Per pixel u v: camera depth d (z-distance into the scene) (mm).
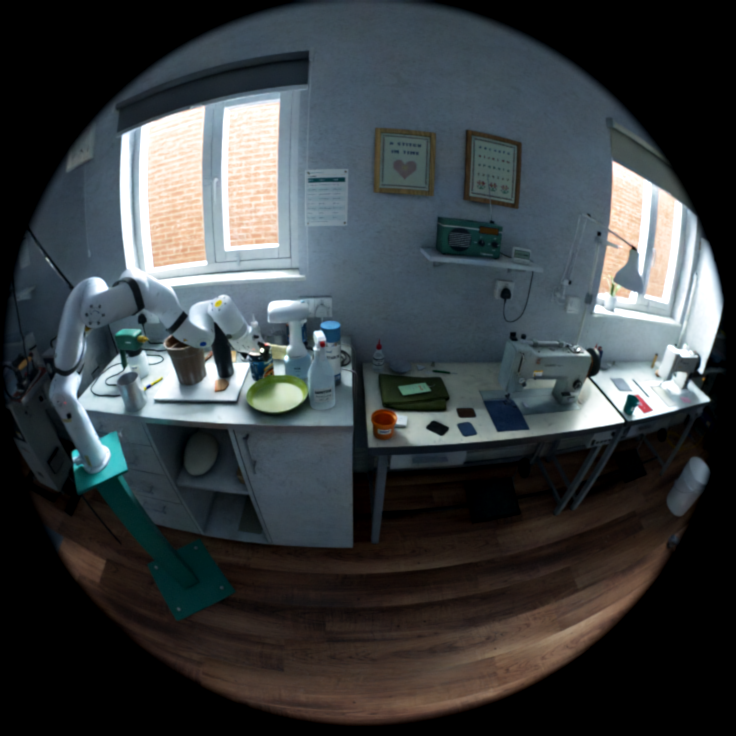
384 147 1099
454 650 957
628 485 1651
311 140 1087
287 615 1124
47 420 1320
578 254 1345
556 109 969
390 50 872
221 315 858
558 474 1860
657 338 1611
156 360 1268
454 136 1090
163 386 1077
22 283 1165
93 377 1278
